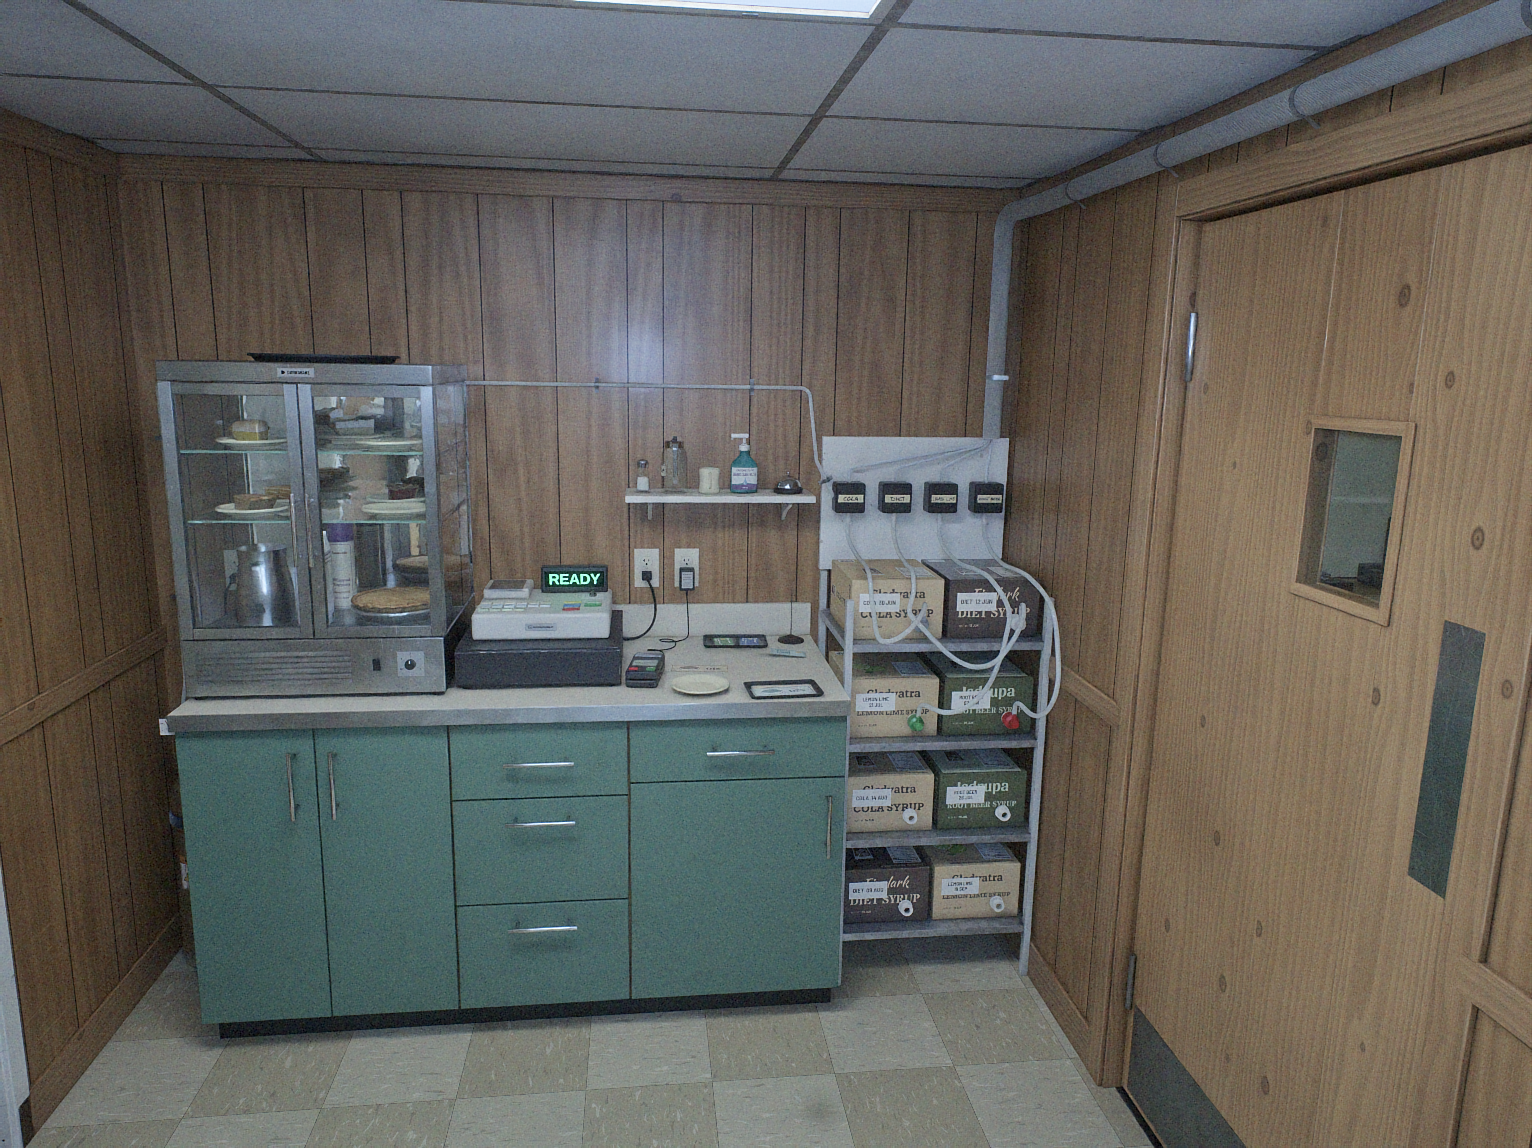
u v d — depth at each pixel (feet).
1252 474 6.510
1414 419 5.158
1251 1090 6.575
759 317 9.901
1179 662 7.400
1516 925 4.424
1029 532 9.860
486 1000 8.695
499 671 8.518
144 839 9.442
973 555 10.477
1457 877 4.681
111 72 6.429
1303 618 6.021
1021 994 9.597
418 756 8.220
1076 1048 8.785
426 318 9.545
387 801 8.261
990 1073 8.521
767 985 8.982
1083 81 6.152
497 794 8.358
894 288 10.000
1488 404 4.713
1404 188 5.221
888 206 9.806
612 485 10.044
